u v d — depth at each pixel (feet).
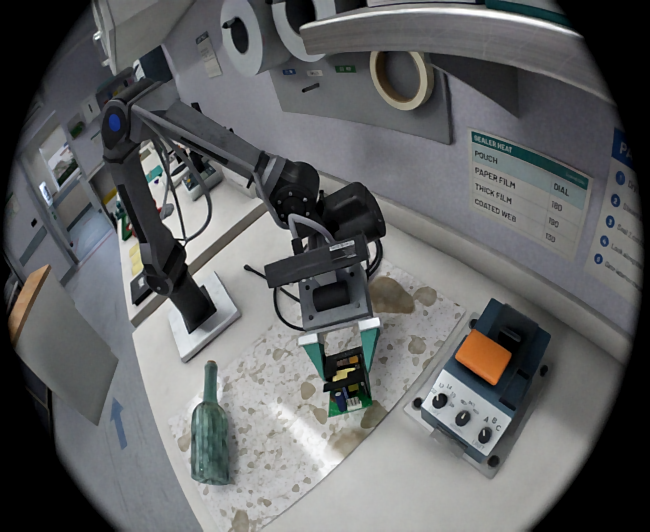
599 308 0.927
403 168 1.710
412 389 1.277
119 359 6.222
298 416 1.341
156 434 4.556
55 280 4.540
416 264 1.762
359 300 1.236
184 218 3.111
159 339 1.971
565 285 1.101
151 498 3.555
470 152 1.244
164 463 4.089
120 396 5.381
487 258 1.459
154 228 1.485
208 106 3.847
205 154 1.136
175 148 1.076
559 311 1.146
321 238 1.353
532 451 0.838
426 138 1.383
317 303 1.254
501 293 1.429
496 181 1.205
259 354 1.653
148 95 1.008
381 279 1.760
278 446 1.254
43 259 9.648
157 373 1.755
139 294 2.340
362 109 1.614
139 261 2.845
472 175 1.311
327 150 2.239
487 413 0.874
